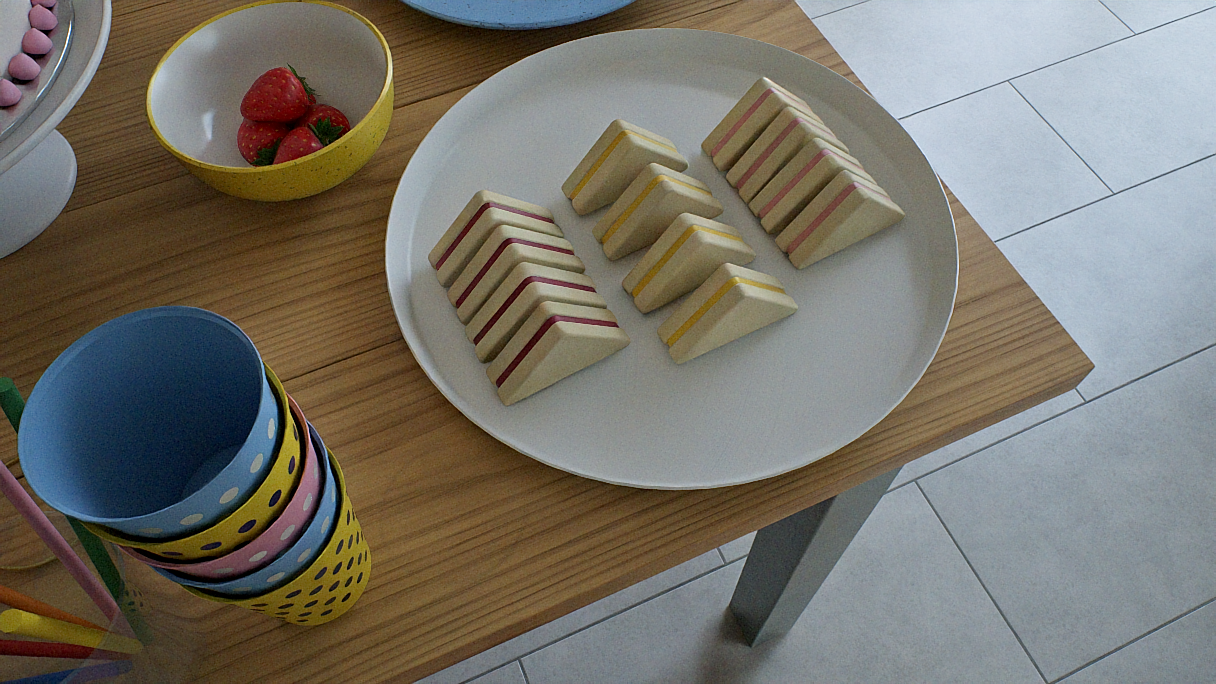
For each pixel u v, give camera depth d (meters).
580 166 0.554
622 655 1.145
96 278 0.545
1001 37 1.721
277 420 0.313
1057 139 1.585
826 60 0.633
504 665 1.141
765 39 0.645
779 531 0.839
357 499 0.470
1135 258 1.450
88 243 0.559
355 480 0.475
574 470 0.452
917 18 1.753
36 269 0.550
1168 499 1.240
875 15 1.759
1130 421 1.302
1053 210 1.503
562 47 0.613
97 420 0.319
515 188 0.573
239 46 0.585
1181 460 1.270
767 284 0.506
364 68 0.589
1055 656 1.136
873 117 0.584
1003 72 1.673
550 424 0.487
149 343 0.319
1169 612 1.162
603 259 0.543
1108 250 1.459
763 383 0.498
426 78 0.630
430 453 0.482
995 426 1.301
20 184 0.558
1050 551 1.206
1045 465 1.269
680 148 0.588
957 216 0.559
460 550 0.455
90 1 0.513
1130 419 1.304
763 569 0.943
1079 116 1.612
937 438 0.486
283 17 0.582
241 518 0.304
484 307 0.500
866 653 1.142
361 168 0.588
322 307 0.532
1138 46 1.703
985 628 1.155
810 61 0.601
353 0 0.674
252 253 0.553
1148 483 1.253
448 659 0.439
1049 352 0.508
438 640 0.432
